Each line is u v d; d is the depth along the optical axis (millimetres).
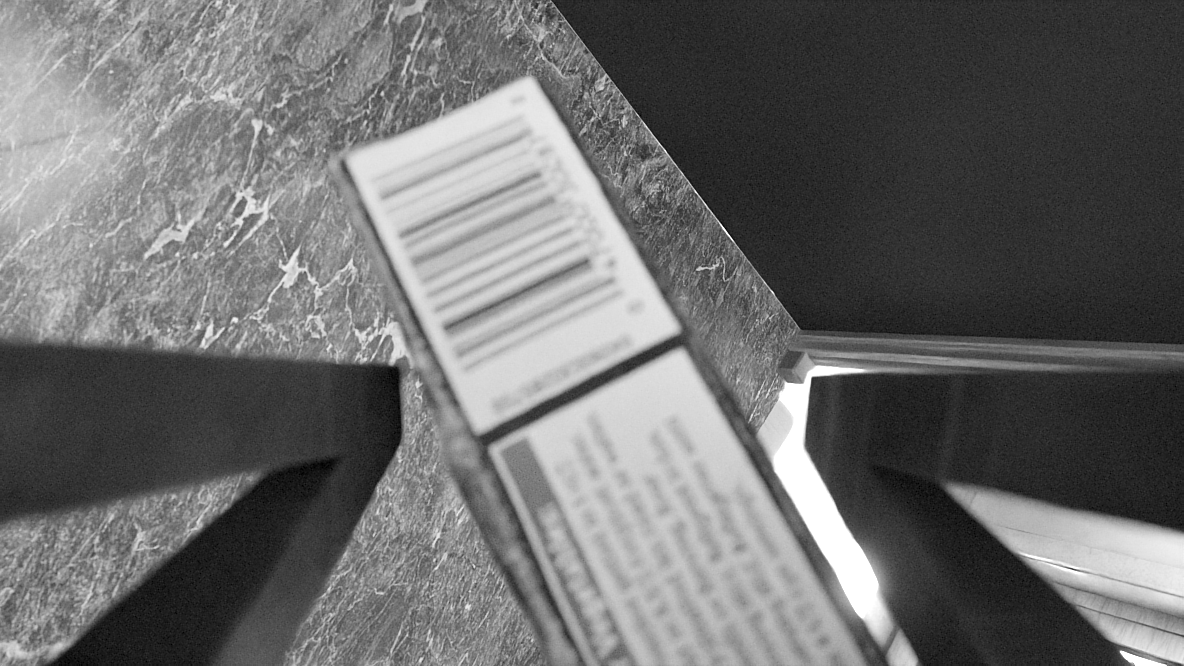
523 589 79
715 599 78
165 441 54
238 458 64
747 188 542
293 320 431
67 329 376
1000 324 501
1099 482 52
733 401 85
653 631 77
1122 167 369
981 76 375
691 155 549
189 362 56
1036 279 454
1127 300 428
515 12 496
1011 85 369
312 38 431
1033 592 71
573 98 521
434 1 467
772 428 636
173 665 62
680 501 82
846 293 570
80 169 376
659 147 561
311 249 435
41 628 375
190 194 402
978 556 75
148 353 52
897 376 79
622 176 545
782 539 80
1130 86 338
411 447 470
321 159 436
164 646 64
